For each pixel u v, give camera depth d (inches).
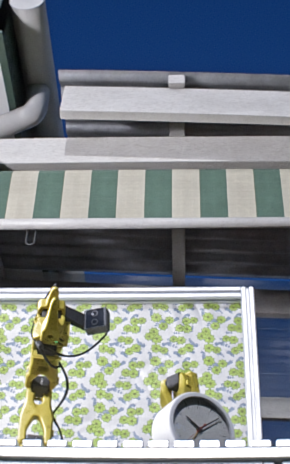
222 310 83.26
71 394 78.18
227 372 78.91
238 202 99.97
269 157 105.02
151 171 103.73
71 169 106.67
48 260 138.78
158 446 48.57
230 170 103.41
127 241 133.28
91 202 100.79
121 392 78.10
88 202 100.80
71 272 152.30
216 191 101.16
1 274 139.05
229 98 104.48
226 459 48.09
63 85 110.04
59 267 139.20
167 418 51.33
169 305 83.91
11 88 113.30
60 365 63.40
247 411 75.03
